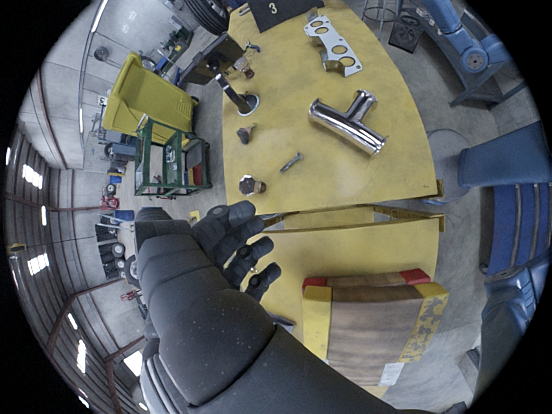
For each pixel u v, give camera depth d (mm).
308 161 247
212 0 605
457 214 631
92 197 7456
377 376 153
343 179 224
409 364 692
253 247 133
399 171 182
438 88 562
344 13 159
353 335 151
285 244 277
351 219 587
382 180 196
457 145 444
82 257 5725
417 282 143
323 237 245
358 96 164
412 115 158
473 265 523
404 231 183
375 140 161
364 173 209
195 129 1806
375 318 139
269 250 136
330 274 241
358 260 219
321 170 239
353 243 223
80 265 5290
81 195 6294
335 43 190
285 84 252
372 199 206
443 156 505
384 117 182
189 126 1634
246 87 295
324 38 197
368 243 211
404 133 171
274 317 300
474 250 530
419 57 561
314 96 230
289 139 259
